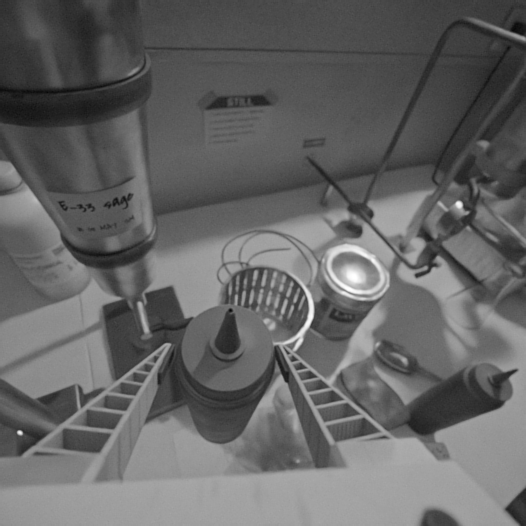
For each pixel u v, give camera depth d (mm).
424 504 53
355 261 487
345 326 501
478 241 653
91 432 82
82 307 510
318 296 491
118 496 51
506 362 568
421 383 515
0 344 451
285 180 807
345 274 466
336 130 757
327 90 659
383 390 470
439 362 546
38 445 75
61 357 453
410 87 761
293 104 647
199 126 588
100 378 443
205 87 539
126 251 251
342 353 529
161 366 133
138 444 399
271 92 602
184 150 612
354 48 565
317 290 490
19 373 430
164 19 406
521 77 436
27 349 453
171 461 392
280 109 642
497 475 440
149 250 273
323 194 763
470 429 477
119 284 284
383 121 808
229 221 698
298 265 644
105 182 193
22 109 141
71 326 486
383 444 78
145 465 385
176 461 393
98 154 176
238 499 52
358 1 504
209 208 716
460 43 671
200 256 619
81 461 67
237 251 643
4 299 497
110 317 492
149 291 535
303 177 830
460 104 902
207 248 636
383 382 478
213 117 586
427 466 61
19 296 504
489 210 525
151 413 413
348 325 499
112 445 77
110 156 182
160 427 415
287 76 594
